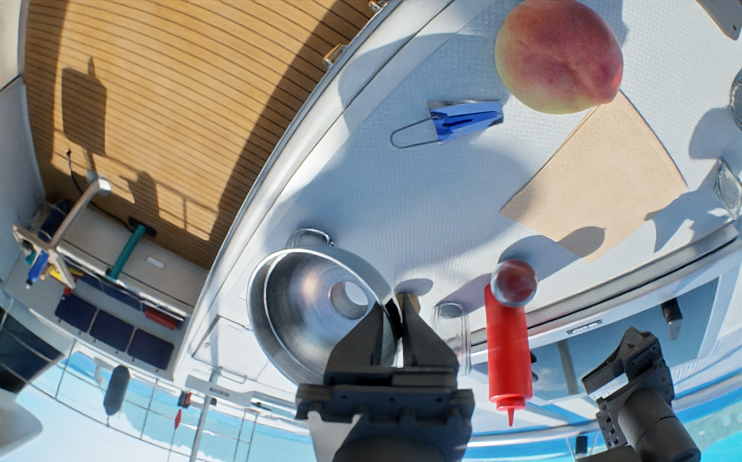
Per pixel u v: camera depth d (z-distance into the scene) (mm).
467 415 121
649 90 123
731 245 169
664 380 192
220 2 659
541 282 366
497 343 336
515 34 103
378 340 169
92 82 844
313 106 223
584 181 219
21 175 1129
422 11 138
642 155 172
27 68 568
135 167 1389
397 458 111
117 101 983
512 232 301
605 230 260
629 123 155
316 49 857
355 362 136
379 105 208
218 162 1364
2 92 495
